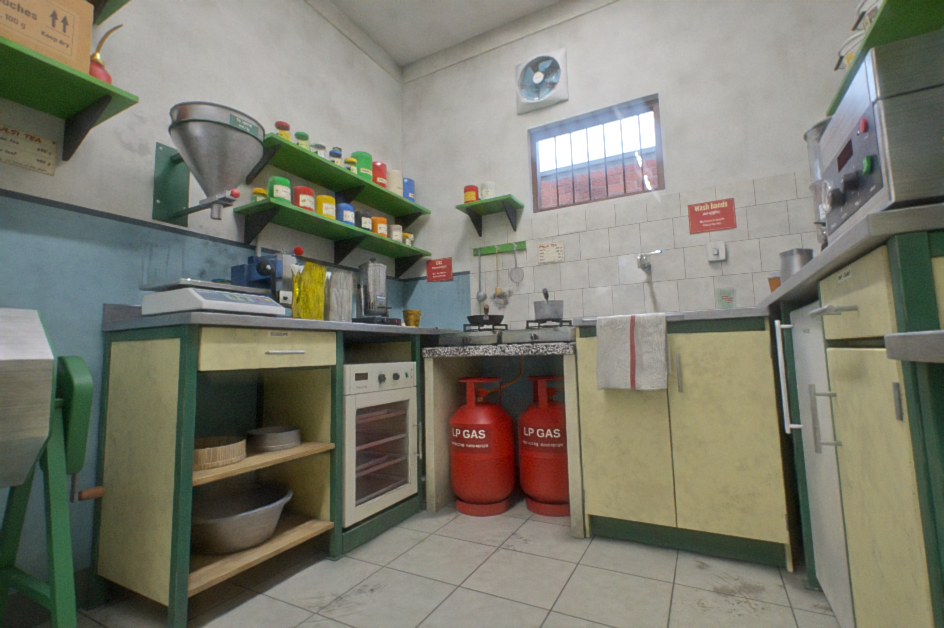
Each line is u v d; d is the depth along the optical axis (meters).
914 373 0.538
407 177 2.867
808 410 1.202
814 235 1.809
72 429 1.033
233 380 1.763
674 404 1.564
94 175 1.401
